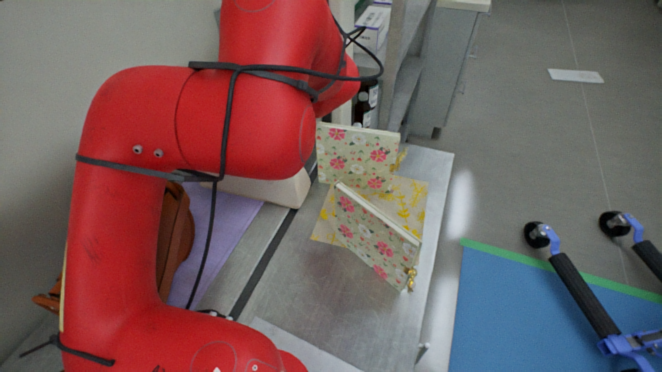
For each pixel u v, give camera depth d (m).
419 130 2.001
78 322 0.235
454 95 1.753
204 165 0.234
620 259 1.445
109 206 0.239
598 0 3.419
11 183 0.463
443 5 1.462
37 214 0.506
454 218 1.614
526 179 1.774
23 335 0.534
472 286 1.376
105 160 0.231
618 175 1.777
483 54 2.710
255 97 0.207
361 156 0.638
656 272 1.307
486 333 1.250
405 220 0.657
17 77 0.438
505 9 3.322
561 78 2.423
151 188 0.264
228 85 0.209
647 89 2.314
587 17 3.145
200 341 0.239
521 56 2.672
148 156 0.237
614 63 2.562
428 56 1.652
